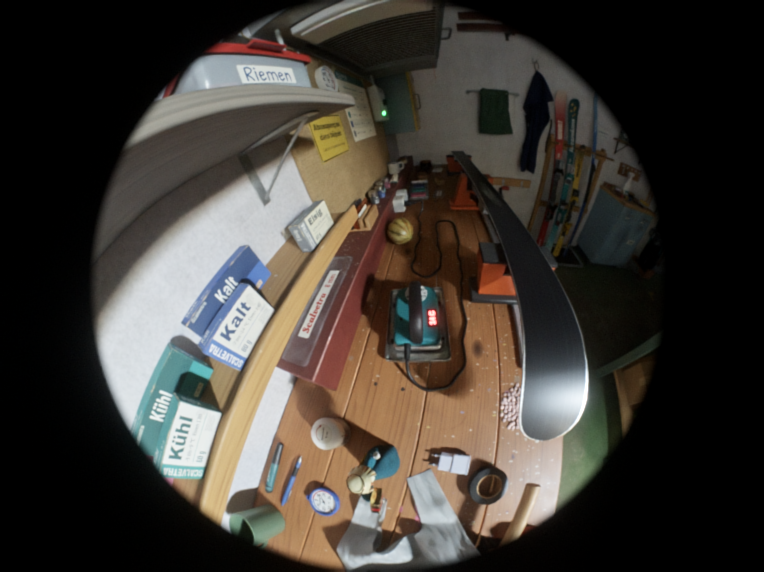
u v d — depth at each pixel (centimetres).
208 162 13.2
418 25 18.0
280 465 23.5
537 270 25.0
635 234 63.4
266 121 11.7
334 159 45.5
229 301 16.0
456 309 41.8
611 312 80.9
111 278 6.2
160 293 12.6
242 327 16.5
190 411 9.0
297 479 21.4
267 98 7.6
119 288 7.3
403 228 57.8
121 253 7.3
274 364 17.5
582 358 14.2
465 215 69.3
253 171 24.0
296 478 21.5
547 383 15.0
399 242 60.4
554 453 14.5
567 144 72.5
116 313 6.7
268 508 14.8
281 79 10.5
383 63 44.6
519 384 26.3
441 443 23.6
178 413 7.7
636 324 60.2
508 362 30.0
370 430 27.9
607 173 68.4
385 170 94.8
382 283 53.2
